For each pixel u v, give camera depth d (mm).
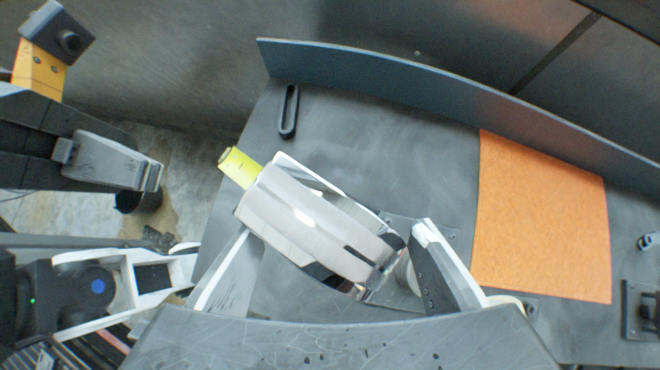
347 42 493
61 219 1291
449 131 438
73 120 84
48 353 913
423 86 388
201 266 365
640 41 207
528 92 426
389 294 337
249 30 510
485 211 380
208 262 367
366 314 338
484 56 395
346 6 392
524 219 371
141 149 1465
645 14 174
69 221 1285
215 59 657
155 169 113
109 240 890
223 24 496
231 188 410
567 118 435
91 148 89
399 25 403
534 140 396
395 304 331
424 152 424
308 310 343
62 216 1299
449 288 59
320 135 438
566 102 394
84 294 257
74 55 105
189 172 1388
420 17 368
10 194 1382
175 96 1003
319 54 384
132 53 670
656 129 317
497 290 337
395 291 338
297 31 491
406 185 405
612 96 316
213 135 1353
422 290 82
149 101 1142
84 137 88
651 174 305
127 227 1272
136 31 544
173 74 791
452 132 437
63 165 83
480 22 326
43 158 73
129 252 384
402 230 369
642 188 359
